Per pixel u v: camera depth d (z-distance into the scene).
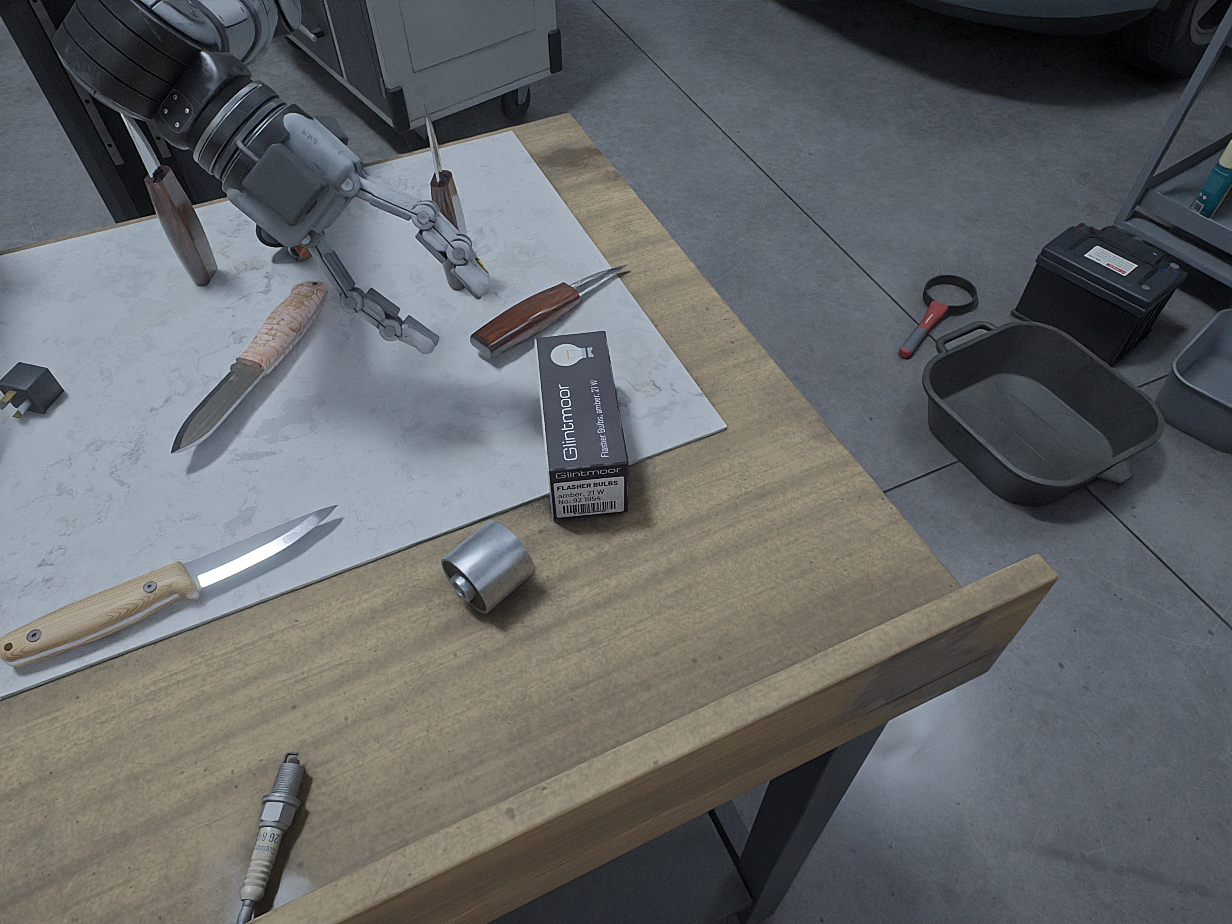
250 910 0.443
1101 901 1.236
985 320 1.991
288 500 0.615
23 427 0.659
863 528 0.599
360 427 0.657
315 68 2.740
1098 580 1.561
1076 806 1.317
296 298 0.719
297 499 0.615
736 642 0.546
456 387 0.682
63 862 0.469
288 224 0.513
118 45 0.481
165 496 0.618
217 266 0.769
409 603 0.565
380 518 0.604
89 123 1.122
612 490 0.583
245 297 0.751
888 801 1.322
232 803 0.487
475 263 0.563
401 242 0.798
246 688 0.530
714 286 2.074
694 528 0.600
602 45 2.824
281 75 2.714
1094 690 1.431
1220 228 1.878
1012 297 2.039
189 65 0.502
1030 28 2.375
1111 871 1.261
